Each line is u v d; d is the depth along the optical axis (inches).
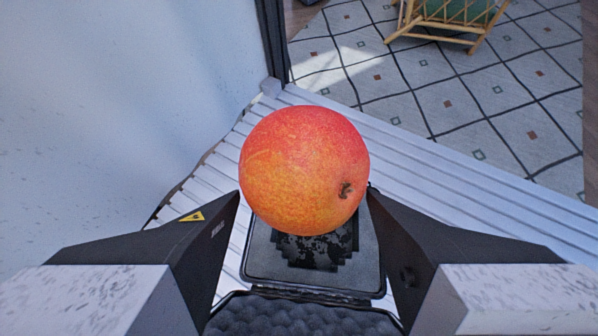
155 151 14.66
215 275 3.31
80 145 10.93
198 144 18.27
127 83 11.36
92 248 2.49
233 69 18.05
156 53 11.96
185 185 18.07
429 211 16.74
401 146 19.43
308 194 3.37
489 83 60.56
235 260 15.32
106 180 12.75
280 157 3.48
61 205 11.09
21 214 9.85
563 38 69.08
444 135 52.78
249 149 3.89
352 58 66.57
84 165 11.40
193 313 2.65
